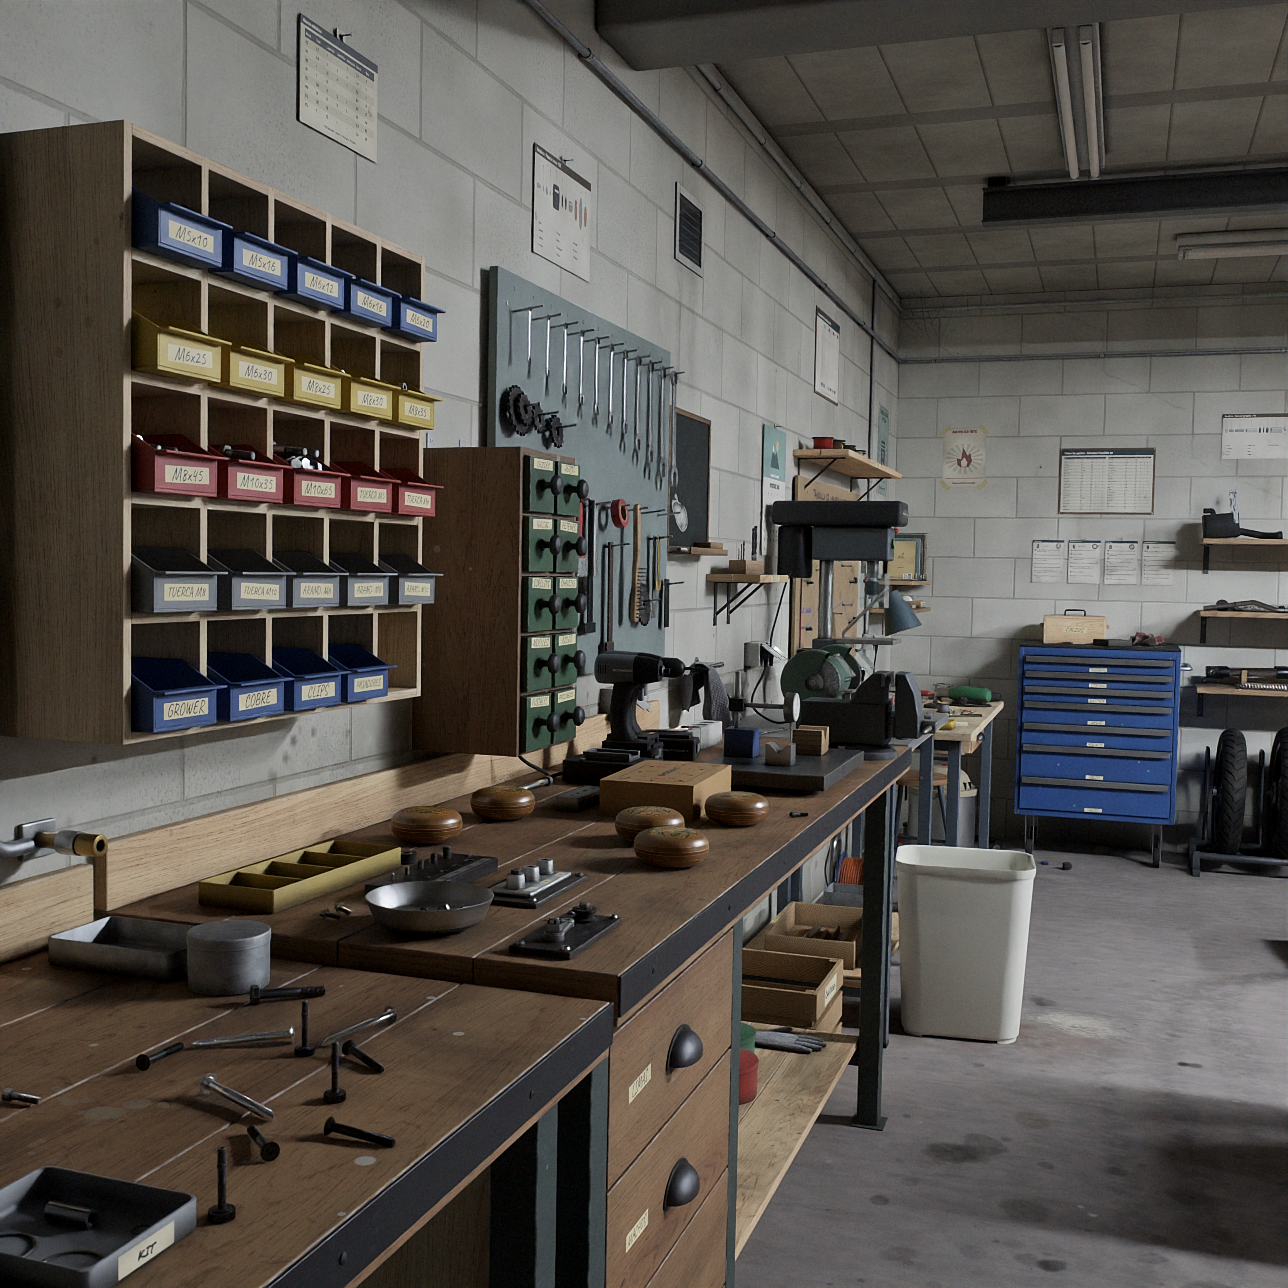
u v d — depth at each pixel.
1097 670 6.214
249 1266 0.830
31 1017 1.273
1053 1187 2.938
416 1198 0.978
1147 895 5.681
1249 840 6.496
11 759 1.462
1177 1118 3.327
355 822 2.094
